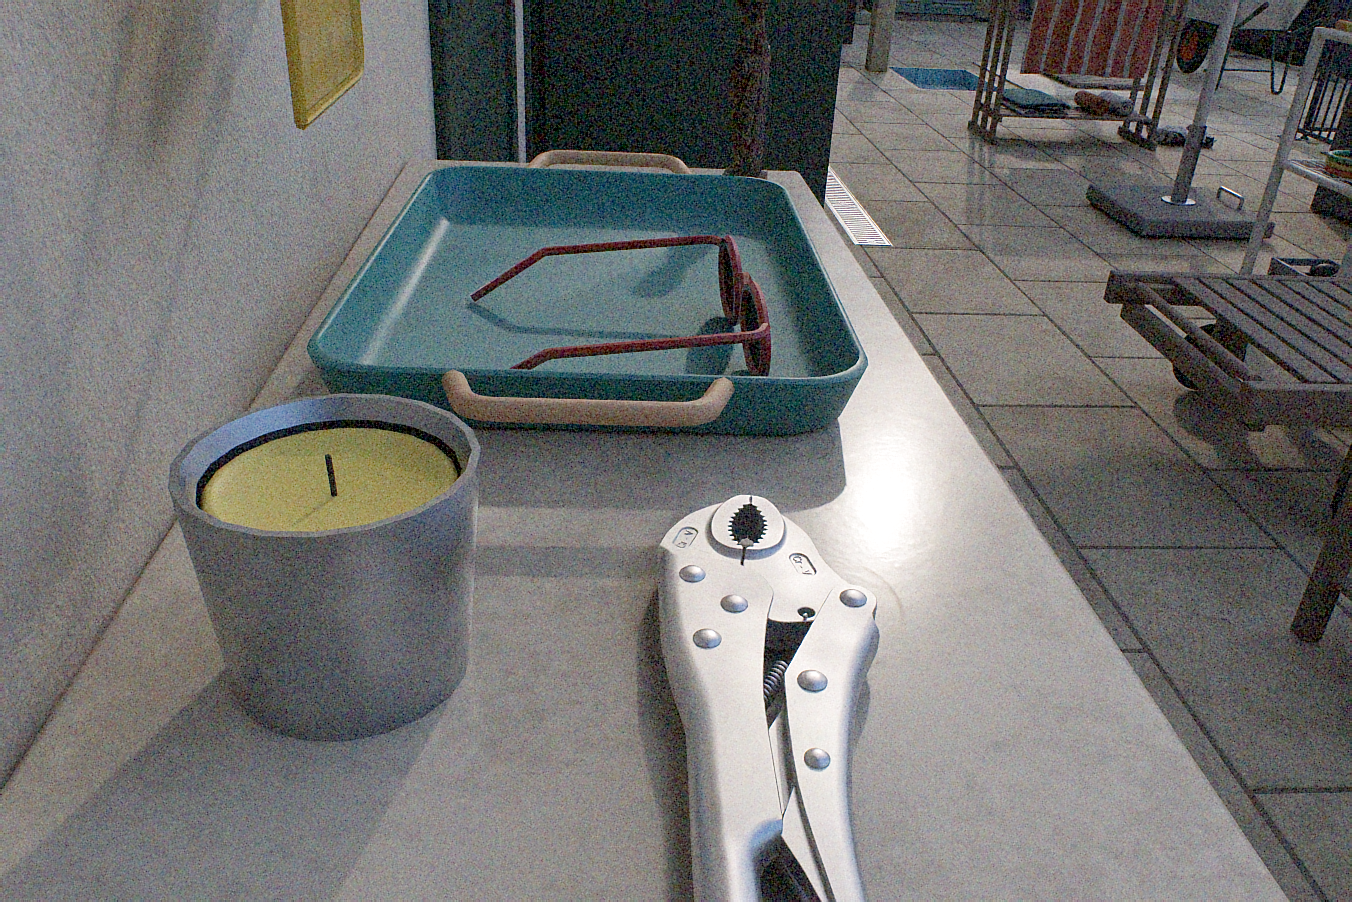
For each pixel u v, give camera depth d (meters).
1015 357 2.820
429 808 0.273
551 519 0.397
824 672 0.300
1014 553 0.391
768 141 3.352
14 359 0.283
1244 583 1.931
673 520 0.400
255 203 0.484
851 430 0.473
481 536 0.384
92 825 0.263
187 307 0.404
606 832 0.269
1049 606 0.363
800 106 3.307
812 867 0.243
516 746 0.293
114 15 0.340
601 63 3.206
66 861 0.253
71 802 0.269
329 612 0.267
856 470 0.441
